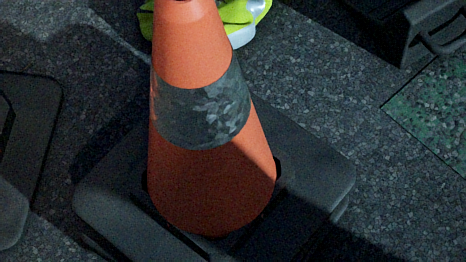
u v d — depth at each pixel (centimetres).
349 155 92.0
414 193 89.6
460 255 86.2
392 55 96.4
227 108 63.2
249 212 75.9
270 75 97.2
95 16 102.2
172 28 55.2
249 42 99.4
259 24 100.6
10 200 89.6
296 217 79.5
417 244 86.9
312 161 82.2
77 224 89.6
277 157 80.2
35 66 99.2
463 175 90.2
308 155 82.5
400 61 95.5
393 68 96.9
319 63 97.7
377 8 97.5
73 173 92.4
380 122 93.7
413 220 88.2
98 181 82.3
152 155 71.6
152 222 79.9
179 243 78.7
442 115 93.7
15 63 99.5
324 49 98.5
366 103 94.9
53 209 90.5
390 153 91.9
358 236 87.6
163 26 55.5
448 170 90.7
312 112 94.7
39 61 99.5
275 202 79.2
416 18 89.1
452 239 87.0
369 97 95.3
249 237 78.7
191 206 73.1
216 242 76.5
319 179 81.2
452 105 94.2
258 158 72.1
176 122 63.6
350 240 87.4
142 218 80.1
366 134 93.1
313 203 80.1
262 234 78.8
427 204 88.9
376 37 97.6
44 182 92.1
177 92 60.5
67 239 88.8
